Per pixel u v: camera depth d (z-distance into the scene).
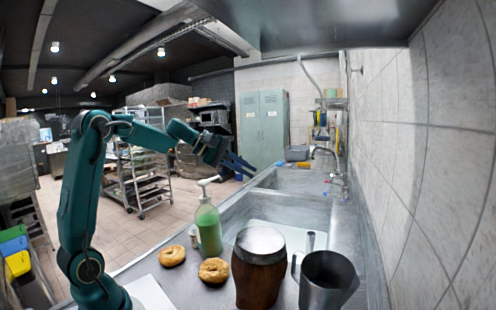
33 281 0.511
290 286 0.411
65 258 0.180
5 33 0.792
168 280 0.432
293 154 1.829
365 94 0.715
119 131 0.273
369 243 0.437
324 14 0.203
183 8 1.654
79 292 0.180
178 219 2.440
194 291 0.402
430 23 0.146
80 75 3.618
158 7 1.877
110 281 0.232
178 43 3.102
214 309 0.351
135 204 2.894
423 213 0.198
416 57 0.213
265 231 0.397
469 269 0.076
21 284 0.424
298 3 0.184
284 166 1.658
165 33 2.628
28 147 1.222
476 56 0.078
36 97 3.986
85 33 1.952
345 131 1.998
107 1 1.372
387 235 0.339
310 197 0.955
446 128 0.153
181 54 3.684
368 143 0.666
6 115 2.565
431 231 0.166
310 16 0.212
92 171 0.225
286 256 0.352
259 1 0.182
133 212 2.599
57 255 0.187
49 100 4.460
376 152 0.529
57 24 1.439
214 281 0.419
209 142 0.368
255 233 0.388
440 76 0.154
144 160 2.643
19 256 0.536
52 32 1.541
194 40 2.875
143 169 2.496
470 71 0.093
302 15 0.211
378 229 0.418
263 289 0.320
